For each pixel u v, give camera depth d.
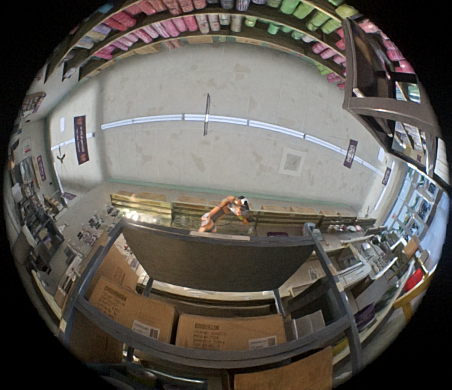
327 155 2.383
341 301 0.183
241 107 2.105
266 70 1.688
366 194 2.948
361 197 3.012
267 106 2.069
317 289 0.327
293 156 2.517
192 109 2.120
